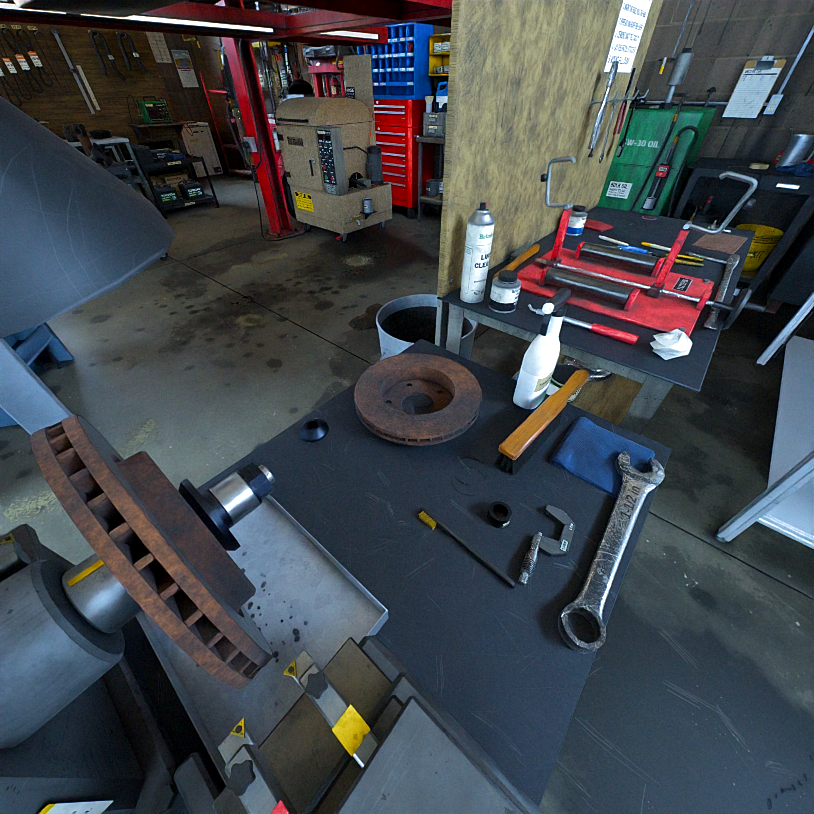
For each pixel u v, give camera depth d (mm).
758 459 1683
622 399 1712
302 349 2415
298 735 304
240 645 257
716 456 1699
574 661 468
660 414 1916
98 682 410
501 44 739
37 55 3726
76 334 2585
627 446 735
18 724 245
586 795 895
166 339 2524
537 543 573
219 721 425
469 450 738
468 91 725
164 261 3650
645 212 2903
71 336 2565
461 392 797
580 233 1397
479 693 444
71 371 2249
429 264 3531
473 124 780
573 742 967
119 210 99
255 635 317
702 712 1011
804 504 1246
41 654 249
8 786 239
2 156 82
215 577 290
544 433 738
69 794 281
